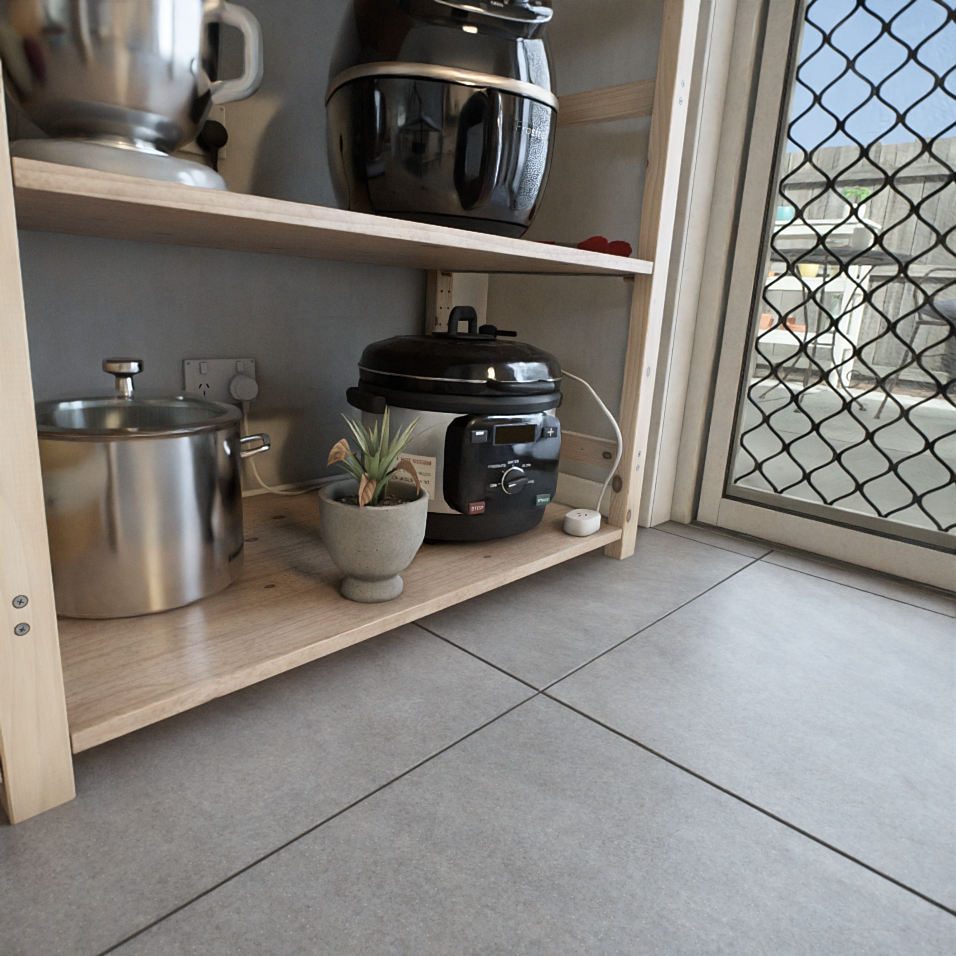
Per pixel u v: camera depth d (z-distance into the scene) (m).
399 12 0.747
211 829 0.507
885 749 0.651
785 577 1.073
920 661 0.828
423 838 0.511
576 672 0.757
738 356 1.210
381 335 1.294
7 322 0.432
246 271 1.072
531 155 0.824
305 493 1.175
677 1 0.915
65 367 0.914
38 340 0.884
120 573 0.687
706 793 0.577
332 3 1.081
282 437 1.183
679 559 1.124
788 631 0.888
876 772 0.617
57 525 0.667
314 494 1.172
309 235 0.668
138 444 0.665
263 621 0.715
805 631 0.891
